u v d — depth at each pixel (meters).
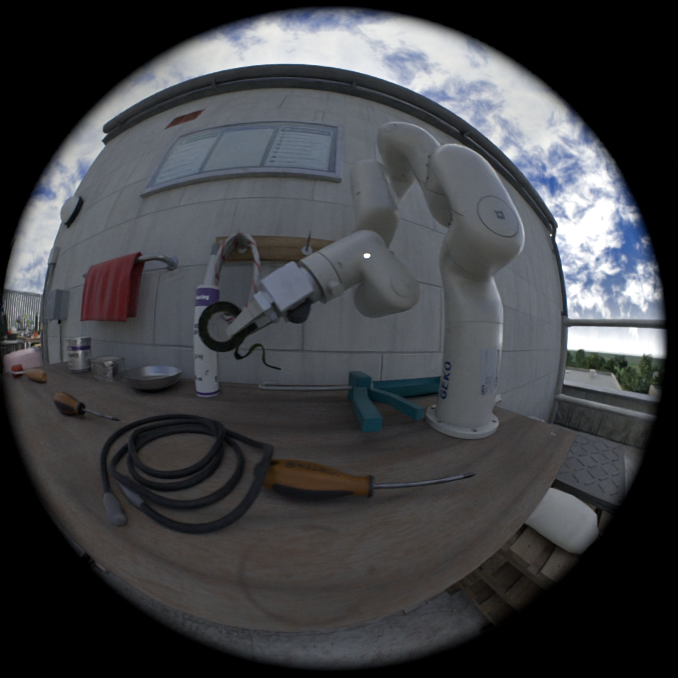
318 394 0.385
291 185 0.444
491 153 0.593
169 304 0.391
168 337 0.394
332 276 0.239
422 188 0.242
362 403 0.243
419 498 0.105
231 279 0.429
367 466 0.157
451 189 0.142
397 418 0.269
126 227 0.317
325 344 0.486
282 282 0.206
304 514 0.095
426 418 0.251
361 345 0.506
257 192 0.425
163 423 0.164
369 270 0.248
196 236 0.396
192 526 0.054
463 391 0.203
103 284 0.250
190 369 0.413
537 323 0.784
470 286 0.211
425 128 0.557
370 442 0.203
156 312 0.381
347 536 0.076
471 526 0.061
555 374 0.993
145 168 0.291
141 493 0.052
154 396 0.241
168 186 0.331
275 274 0.205
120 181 0.255
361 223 0.283
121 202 0.286
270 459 0.118
